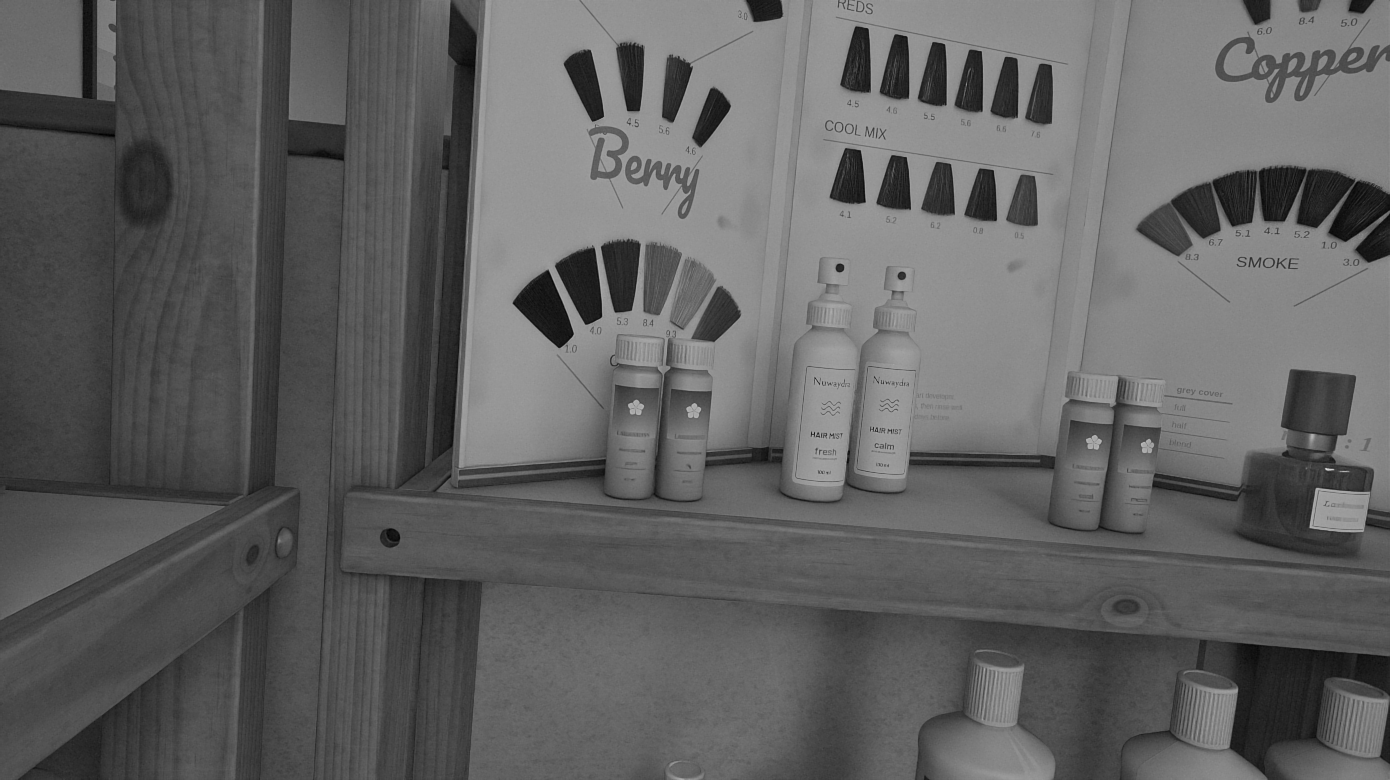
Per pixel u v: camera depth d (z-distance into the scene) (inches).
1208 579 20.44
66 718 12.36
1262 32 27.98
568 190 22.37
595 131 22.66
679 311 25.10
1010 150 29.84
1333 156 27.03
